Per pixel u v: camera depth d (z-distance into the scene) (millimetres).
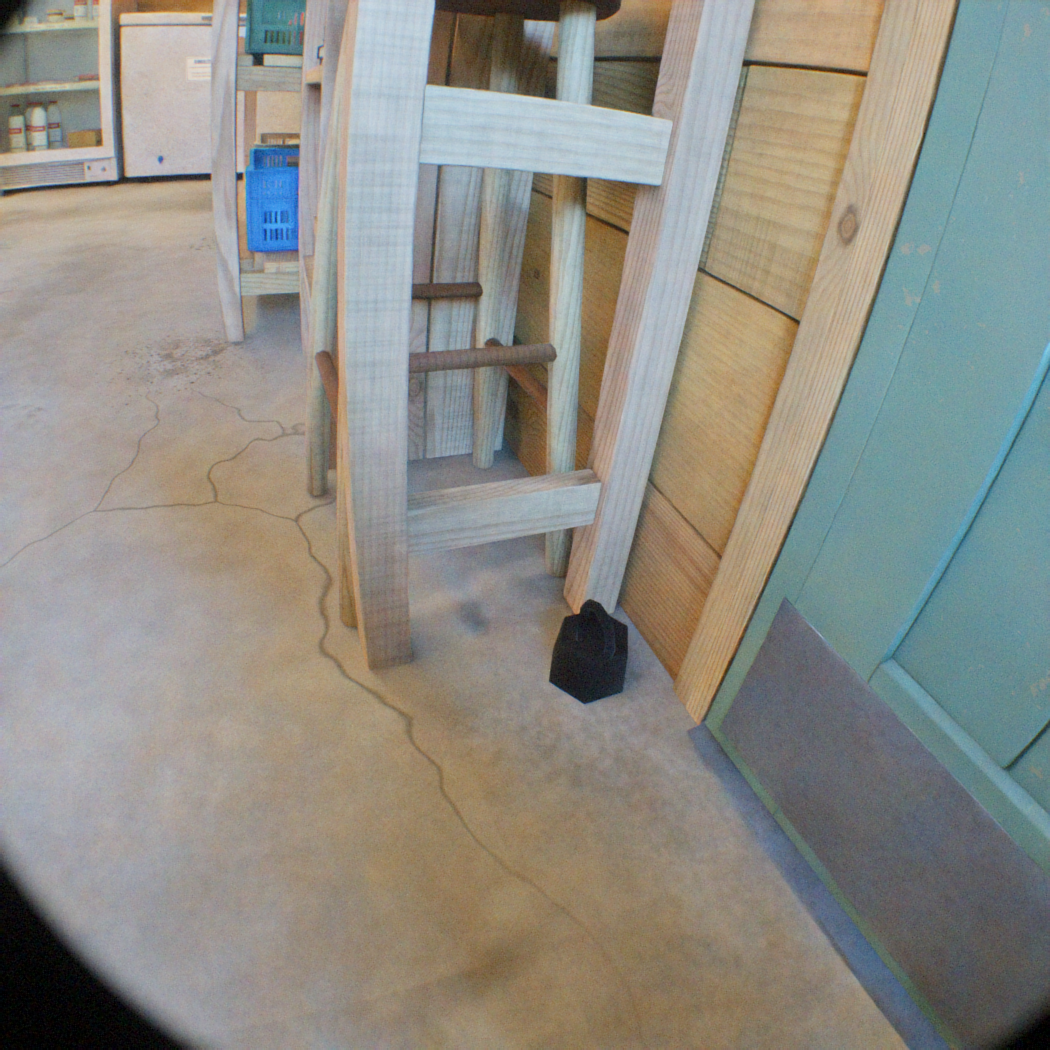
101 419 815
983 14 248
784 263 414
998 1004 271
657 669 617
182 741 440
